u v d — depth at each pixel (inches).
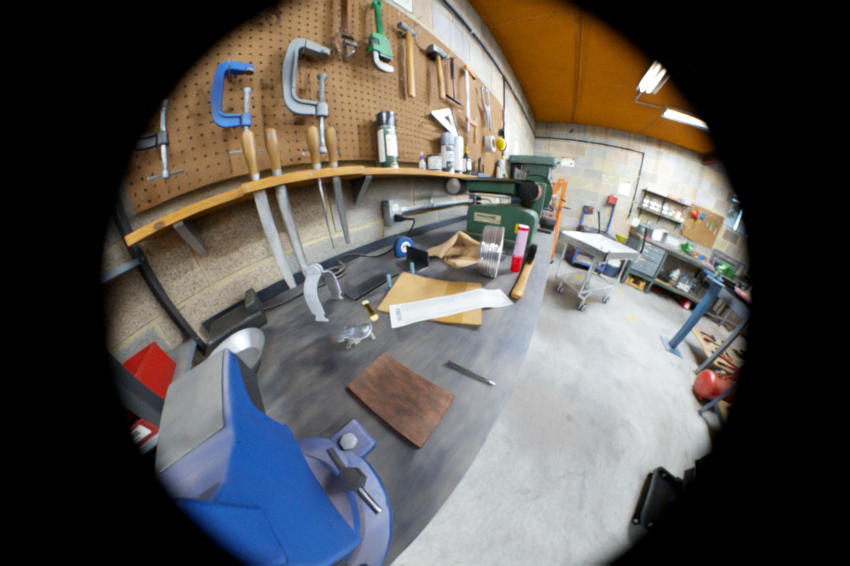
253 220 12.40
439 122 24.63
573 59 20.71
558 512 14.12
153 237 4.50
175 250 6.86
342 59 9.42
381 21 7.47
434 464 5.28
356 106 14.07
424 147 24.86
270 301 15.57
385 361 9.54
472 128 32.44
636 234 65.66
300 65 7.31
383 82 14.31
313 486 3.00
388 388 8.12
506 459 25.56
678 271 52.84
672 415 17.49
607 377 35.31
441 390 7.97
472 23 15.87
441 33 14.38
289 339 11.08
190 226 6.77
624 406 26.65
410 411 7.11
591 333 50.82
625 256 44.68
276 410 6.59
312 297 11.54
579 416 29.17
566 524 11.69
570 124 69.19
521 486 20.38
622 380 32.83
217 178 7.72
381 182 22.90
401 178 25.29
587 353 44.10
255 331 9.71
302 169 14.24
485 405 7.32
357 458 5.04
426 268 19.91
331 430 6.27
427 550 12.61
